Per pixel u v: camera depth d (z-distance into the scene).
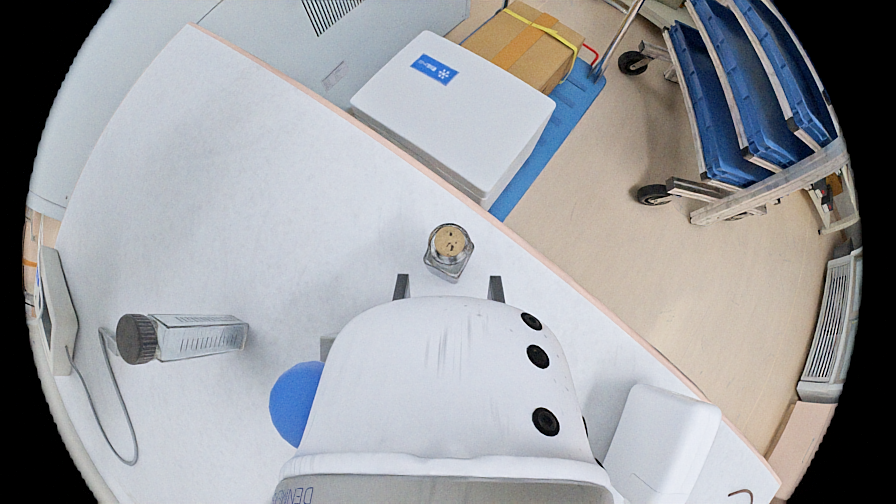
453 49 0.652
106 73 0.245
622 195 1.022
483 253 0.190
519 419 0.061
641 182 1.028
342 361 0.079
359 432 0.059
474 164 0.611
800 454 0.534
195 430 0.175
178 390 0.179
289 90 0.209
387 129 0.638
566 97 0.893
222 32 0.411
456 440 0.055
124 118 0.216
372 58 0.837
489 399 0.064
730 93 0.565
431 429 0.057
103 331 0.180
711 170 0.713
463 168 0.610
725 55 0.552
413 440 0.055
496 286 0.116
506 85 0.636
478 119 0.625
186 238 0.195
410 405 0.062
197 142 0.206
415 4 0.787
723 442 0.168
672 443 0.117
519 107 0.628
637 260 0.990
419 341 0.076
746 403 0.898
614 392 0.177
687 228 1.003
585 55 1.108
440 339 0.076
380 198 0.196
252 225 0.195
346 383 0.072
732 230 1.000
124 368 0.181
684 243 0.996
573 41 0.749
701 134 0.743
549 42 0.748
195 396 0.179
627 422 0.161
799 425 0.680
